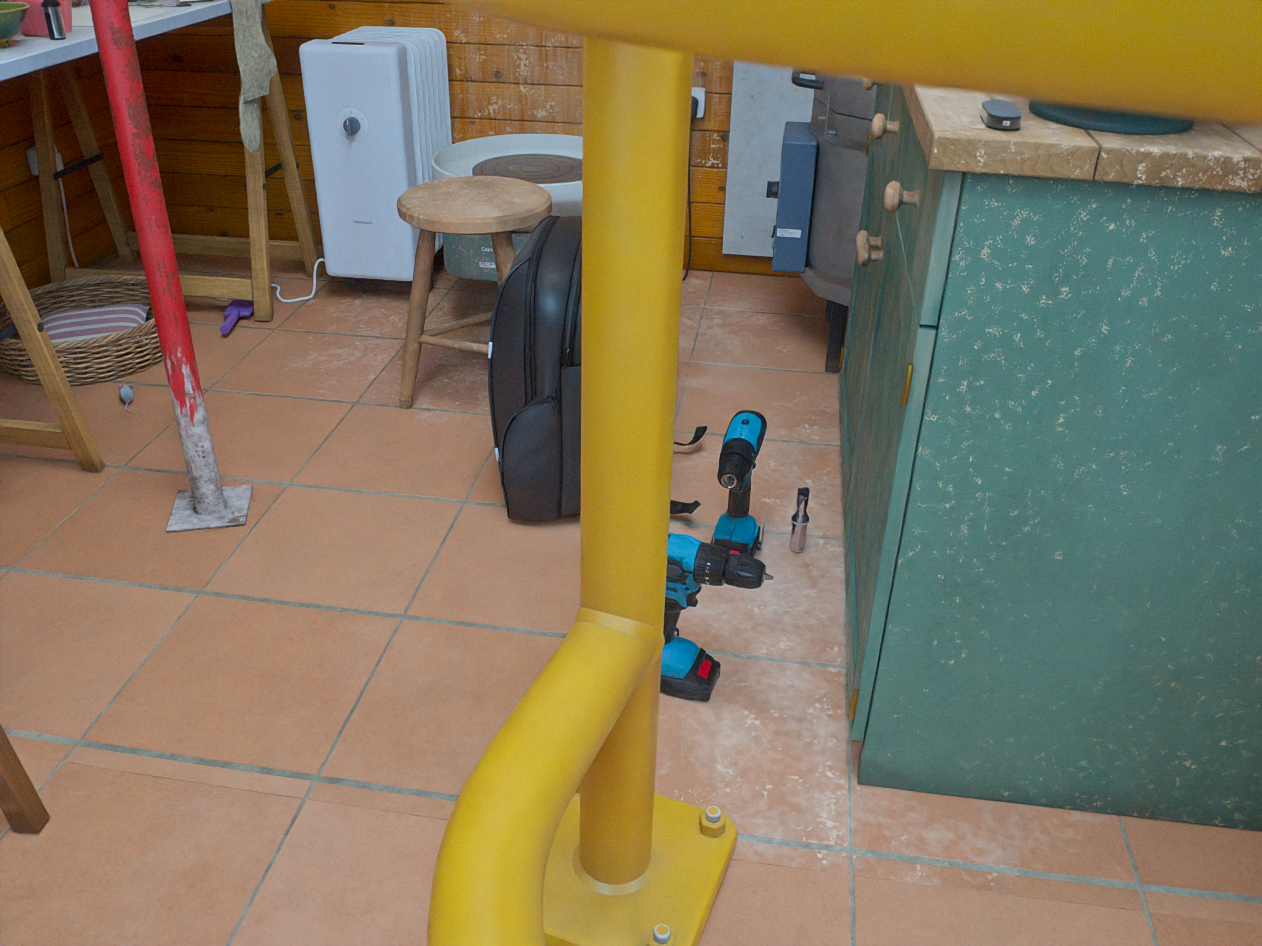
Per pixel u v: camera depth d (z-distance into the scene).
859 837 1.269
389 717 1.430
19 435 1.925
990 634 1.194
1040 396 1.044
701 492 1.937
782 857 1.242
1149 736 1.231
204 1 2.089
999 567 1.148
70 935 1.130
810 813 1.300
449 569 1.721
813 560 1.760
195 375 1.723
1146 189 0.931
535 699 0.889
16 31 1.624
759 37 0.233
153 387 2.265
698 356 2.444
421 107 2.538
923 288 1.021
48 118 2.491
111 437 2.075
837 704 1.466
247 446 2.053
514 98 2.770
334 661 1.525
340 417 2.161
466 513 1.864
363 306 2.670
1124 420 1.042
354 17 2.727
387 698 1.461
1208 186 0.908
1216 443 1.039
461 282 2.822
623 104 0.747
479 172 2.412
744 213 2.808
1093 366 1.020
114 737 1.385
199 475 1.798
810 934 1.154
